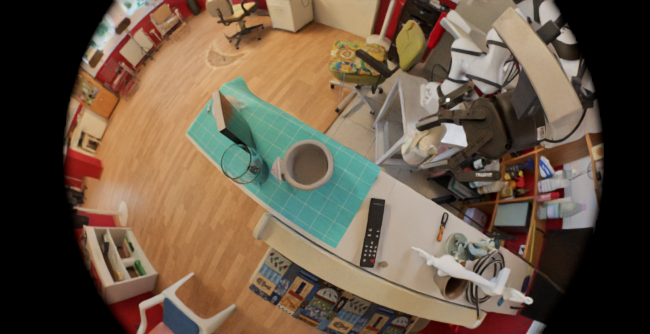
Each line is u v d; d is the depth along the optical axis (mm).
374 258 429
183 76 1660
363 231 470
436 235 464
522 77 69
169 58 1846
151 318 520
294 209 483
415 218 482
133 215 1075
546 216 395
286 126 554
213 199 1223
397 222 478
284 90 1542
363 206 492
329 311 648
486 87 390
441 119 196
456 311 352
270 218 454
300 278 703
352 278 409
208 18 2202
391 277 426
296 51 1720
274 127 556
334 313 645
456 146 703
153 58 1930
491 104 139
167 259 999
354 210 487
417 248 431
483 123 147
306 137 543
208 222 1162
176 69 1724
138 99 1588
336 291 686
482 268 415
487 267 399
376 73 1010
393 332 599
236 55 1727
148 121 1449
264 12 2086
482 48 748
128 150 1315
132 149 1322
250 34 1655
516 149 115
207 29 2032
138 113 1498
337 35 1832
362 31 1735
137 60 1719
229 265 1068
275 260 729
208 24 2100
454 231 466
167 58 1854
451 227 471
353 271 416
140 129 1414
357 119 1462
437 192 1291
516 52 53
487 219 986
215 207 1204
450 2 893
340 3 1484
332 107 1492
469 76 434
